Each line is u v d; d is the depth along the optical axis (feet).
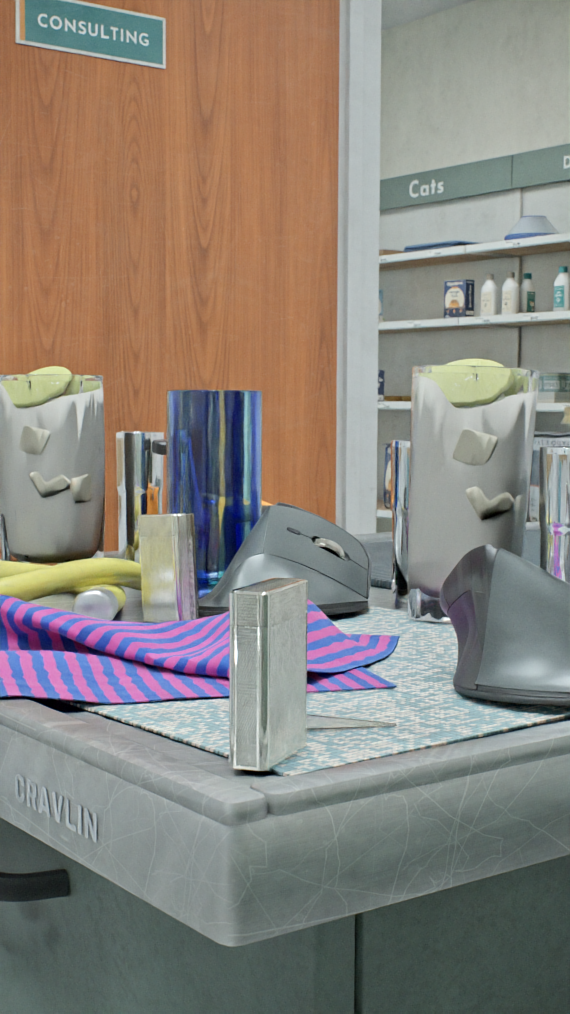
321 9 7.537
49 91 6.584
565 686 1.740
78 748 1.546
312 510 7.719
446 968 1.650
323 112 7.590
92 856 1.529
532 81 17.721
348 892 1.400
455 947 1.657
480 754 1.503
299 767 1.491
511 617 1.809
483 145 18.476
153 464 3.256
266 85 7.347
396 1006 1.606
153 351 7.025
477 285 18.502
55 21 6.568
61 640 2.138
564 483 2.324
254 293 7.384
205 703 1.802
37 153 6.566
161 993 1.812
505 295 16.938
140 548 2.478
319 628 2.089
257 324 7.409
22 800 1.667
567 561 2.335
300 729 1.558
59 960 2.051
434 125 19.228
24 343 6.587
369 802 1.410
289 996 1.578
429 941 1.630
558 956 1.768
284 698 1.510
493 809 1.517
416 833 1.450
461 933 1.661
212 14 7.113
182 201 7.074
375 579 2.967
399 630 2.380
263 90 7.337
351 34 7.816
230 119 7.221
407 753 1.489
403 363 19.772
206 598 2.528
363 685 1.902
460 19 18.730
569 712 1.761
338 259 7.913
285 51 7.408
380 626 2.421
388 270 19.923
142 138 6.908
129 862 1.462
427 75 19.302
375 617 2.521
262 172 7.366
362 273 8.024
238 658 1.473
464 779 1.489
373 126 8.003
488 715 1.742
